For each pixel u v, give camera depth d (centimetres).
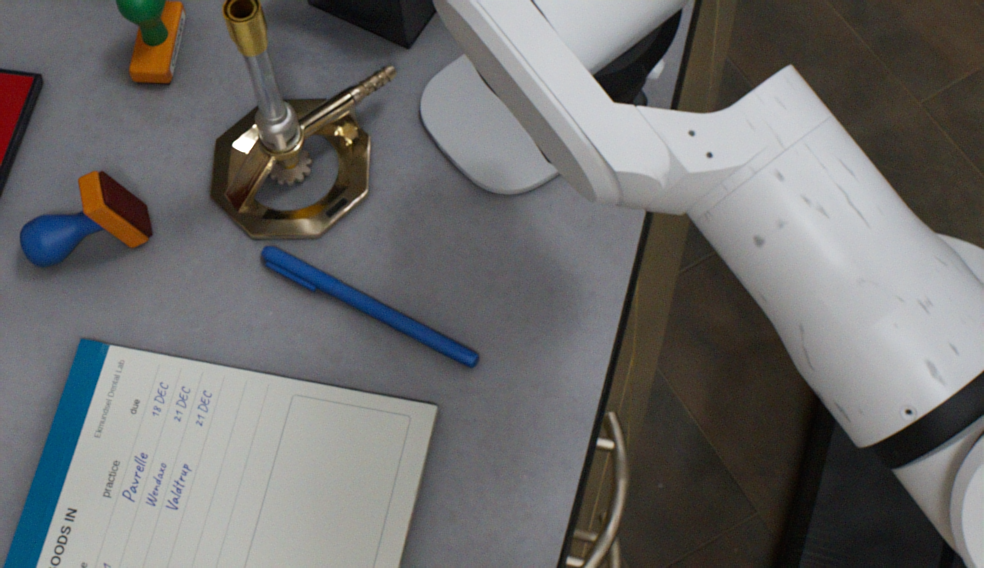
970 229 182.0
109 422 93.9
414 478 88.3
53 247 98.7
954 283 56.6
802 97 59.1
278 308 96.3
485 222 96.1
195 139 103.4
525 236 95.0
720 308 184.3
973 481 52.5
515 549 86.0
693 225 190.2
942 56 193.7
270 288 97.0
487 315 93.1
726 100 197.4
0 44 110.7
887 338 56.2
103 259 100.5
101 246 101.0
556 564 85.1
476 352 92.1
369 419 90.6
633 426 154.4
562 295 92.7
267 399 92.5
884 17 198.2
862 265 56.9
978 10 195.7
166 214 101.1
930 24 196.3
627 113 59.2
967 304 56.3
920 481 56.5
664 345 183.6
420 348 93.0
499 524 86.9
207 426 92.5
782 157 58.0
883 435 57.1
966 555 53.4
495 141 97.9
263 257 97.4
